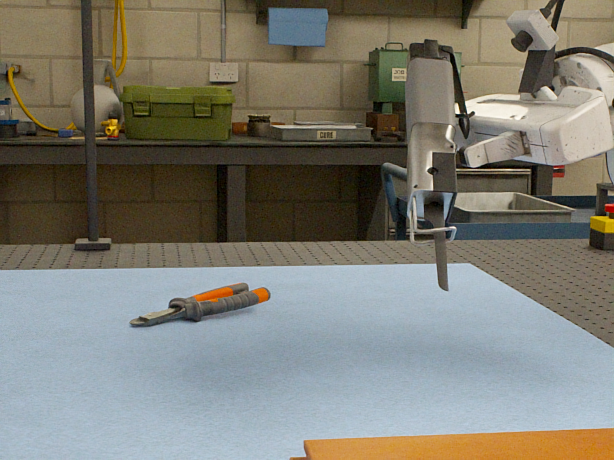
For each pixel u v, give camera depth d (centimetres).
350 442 76.3
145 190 465.6
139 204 466.3
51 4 444.9
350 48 467.9
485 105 103.3
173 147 390.0
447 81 98.5
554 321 138.2
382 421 97.1
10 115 401.4
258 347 122.8
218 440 91.5
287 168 473.6
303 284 160.1
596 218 201.4
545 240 209.7
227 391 105.6
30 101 451.0
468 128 97.1
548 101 98.1
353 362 117.0
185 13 454.1
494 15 475.2
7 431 93.0
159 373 111.6
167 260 181.1
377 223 424.8
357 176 479.3
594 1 481.2
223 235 464.9
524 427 96.1
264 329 131.5
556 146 90.1
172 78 458.4
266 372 112.6
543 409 101.4
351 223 483.0
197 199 469.9
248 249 193.7
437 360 118.3
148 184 465.3
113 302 145.6
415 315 140.5
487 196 276.4
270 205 475.5
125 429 93.9
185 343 124.1
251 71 463.1
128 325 132.5
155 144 387.6
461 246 200.7
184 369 113.2
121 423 95.5
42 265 174.7
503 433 78.7
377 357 119.2
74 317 136.4
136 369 113.0
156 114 400.6
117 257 183.3
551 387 108.6
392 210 277.4
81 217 463.4
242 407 100.6
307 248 195.8
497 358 119.5
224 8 455.0
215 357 118.2
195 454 88.0
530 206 268.1
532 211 240.8
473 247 200.3
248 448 89.6
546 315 141.6
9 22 443.8
